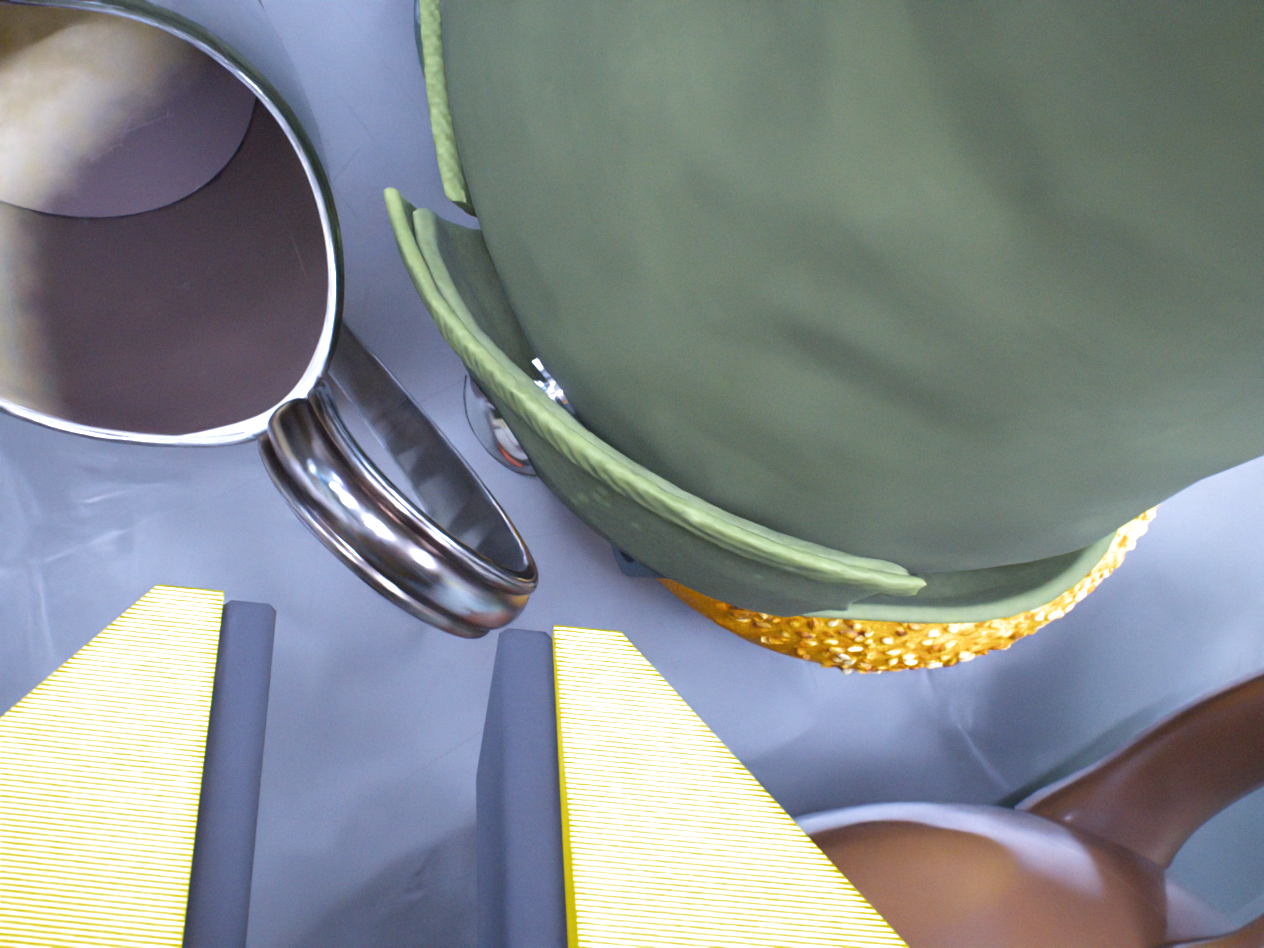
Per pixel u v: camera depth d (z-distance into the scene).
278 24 0.451
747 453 0.355
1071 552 0.399
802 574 0.351
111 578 0.475
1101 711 0.509
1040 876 0.452
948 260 0.304
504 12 0.358
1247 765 0.476
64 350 0.411
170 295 0.431
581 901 0.116
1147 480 0.341
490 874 0.126
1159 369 0.307
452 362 0.472
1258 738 0.471
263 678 0.129
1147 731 0.483
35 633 0.477
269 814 0.493
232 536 0.476
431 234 0.385
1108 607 0.503
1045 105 0.278
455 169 0.385
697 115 0.321
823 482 0.353
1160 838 0.487
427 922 0.504
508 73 0.358
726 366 0.342
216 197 0.451
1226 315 0.293
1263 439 0.333
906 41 0.289
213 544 0.476
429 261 0.380
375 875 0.499
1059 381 0.314
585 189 0.346
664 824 0.122
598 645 0.134
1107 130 0.275
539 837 0.122
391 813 0.496
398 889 0.501
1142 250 0.287
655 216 0.335
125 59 0.447
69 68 0.446
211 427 0.383
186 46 0.447
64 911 0.111
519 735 0.128
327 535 0.359
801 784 0.505
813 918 0.117
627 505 0.361
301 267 0.412
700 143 0.322
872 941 0.116
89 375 0.405
